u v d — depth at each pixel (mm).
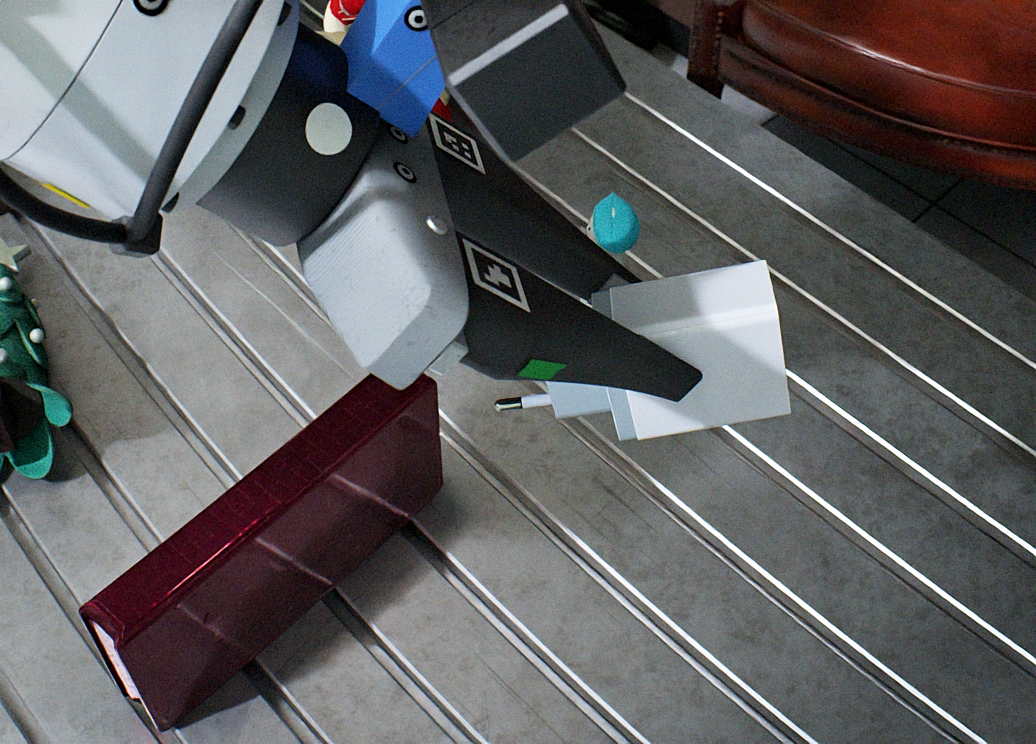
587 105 271
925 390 697
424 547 620
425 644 563
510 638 579
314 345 710
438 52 273
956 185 2024
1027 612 570
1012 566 593
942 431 664
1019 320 726
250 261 760
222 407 672
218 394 679
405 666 557
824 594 585
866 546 615
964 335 718
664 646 564
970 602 577
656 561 602
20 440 631
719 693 544
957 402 681
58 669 538
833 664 554
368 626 574
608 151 845
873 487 636
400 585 589
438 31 278
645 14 2319
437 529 616
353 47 325
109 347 702
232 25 258
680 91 896
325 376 692
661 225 791
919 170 2053
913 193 2009
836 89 1536
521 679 550
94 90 271
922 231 787
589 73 267
